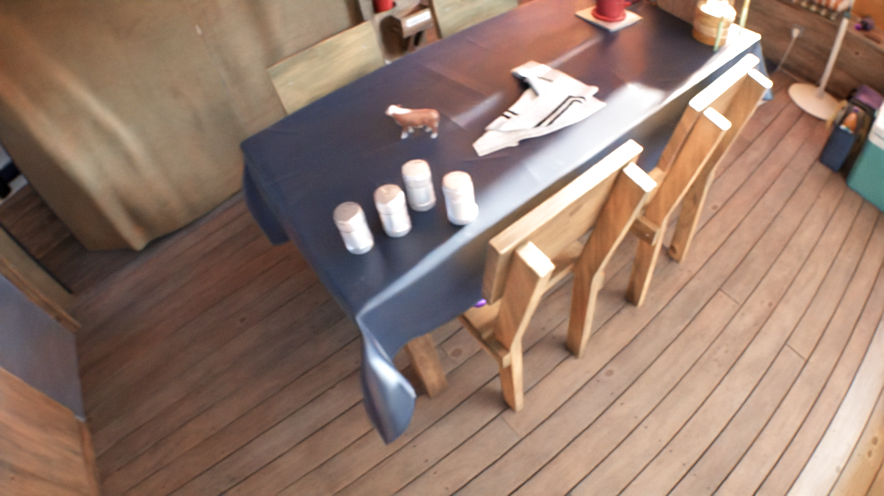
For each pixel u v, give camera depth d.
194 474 1.368
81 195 1.655
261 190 1.207
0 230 1.505
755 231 1.660
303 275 1.872
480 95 1.169
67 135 1.510
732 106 1.086
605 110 1.062
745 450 1.157
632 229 1.309
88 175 1.624
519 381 1.224
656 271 1.629
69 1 1.260
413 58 1.351
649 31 1.307
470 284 0.967
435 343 1.589
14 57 1.205
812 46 2.126
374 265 0.859
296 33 1.966
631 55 1.218
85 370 1.703
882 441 1.015
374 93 1.253
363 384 0.878
